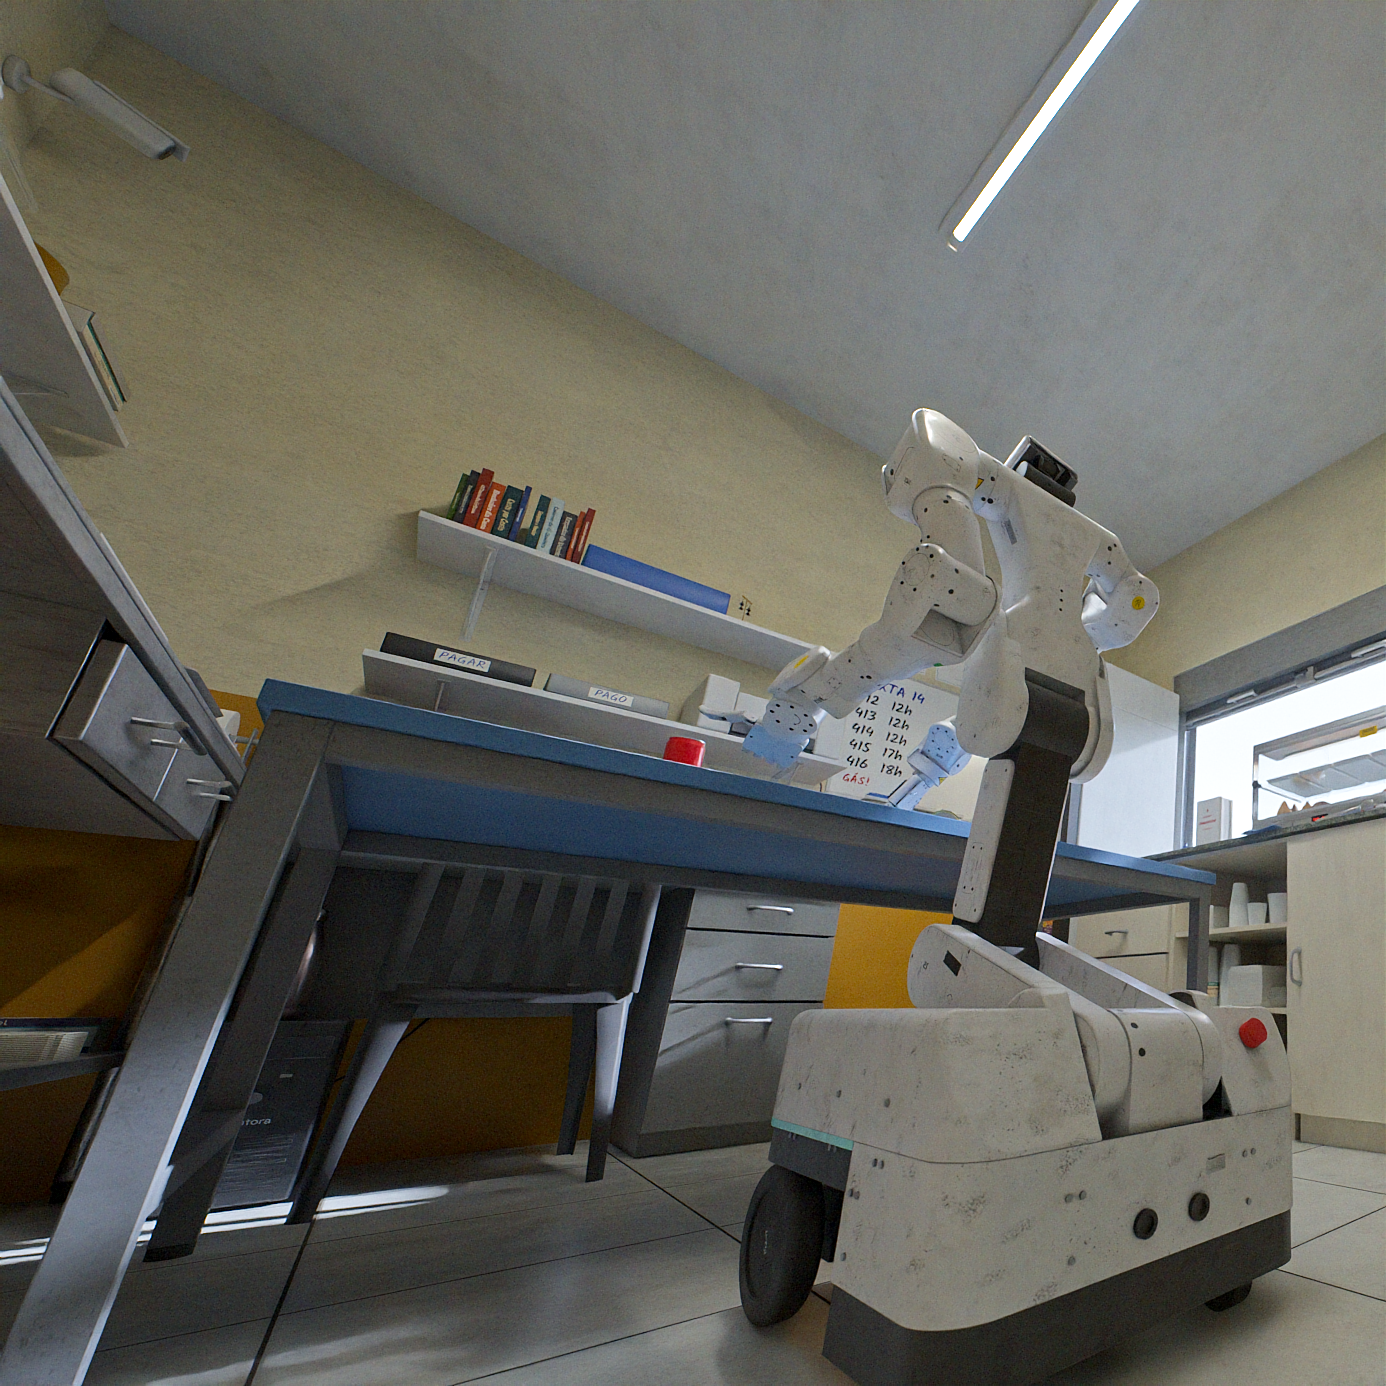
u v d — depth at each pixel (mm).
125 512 1630
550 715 2015
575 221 2161
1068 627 1239
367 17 1714
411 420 2007
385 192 2040
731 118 1913
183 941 705
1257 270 2318
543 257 2264
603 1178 1579
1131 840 3052
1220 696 3347
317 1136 1696
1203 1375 723
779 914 2081
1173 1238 771
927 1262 603
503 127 1929
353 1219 1282
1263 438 3006
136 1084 674
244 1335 826
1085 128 1940
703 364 2609
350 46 1765
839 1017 834
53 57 1601
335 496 1876
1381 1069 1786
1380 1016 1819
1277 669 3105
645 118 1912
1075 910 2225
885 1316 623
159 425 1683
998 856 1091
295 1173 1400
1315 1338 802
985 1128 641
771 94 1863
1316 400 2819
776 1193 865
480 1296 934
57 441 1578
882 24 1732
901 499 1072
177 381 1713
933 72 1822
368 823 1243
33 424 1559
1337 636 2918
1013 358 2628
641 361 2459
